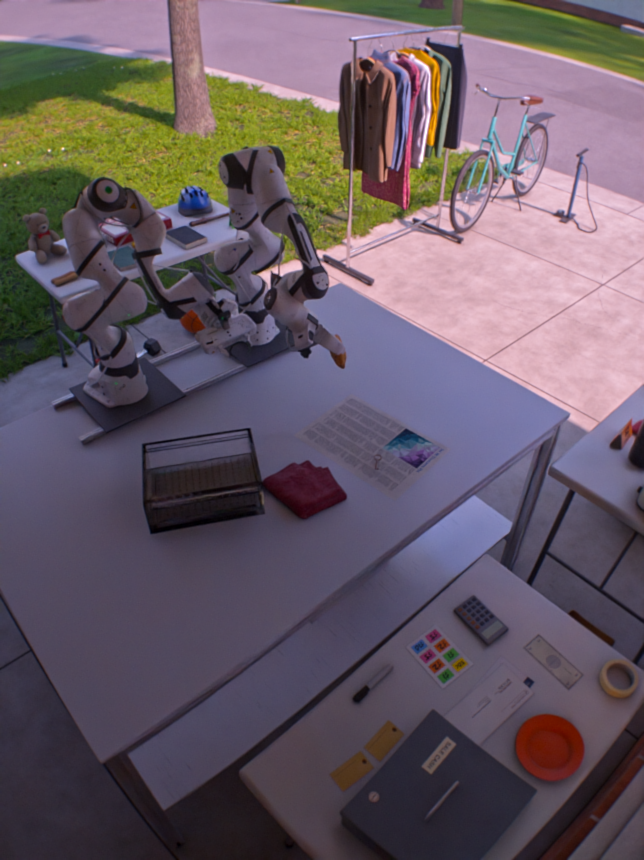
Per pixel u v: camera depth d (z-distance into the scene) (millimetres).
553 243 5140
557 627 1666
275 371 2304
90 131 7286
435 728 1378
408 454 1975
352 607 2281
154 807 1570
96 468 1916
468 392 2219
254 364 2299
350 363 2347
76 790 1968
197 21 6528
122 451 1974
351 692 1529
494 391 2225
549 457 2259
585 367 3828
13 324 4107
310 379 2269
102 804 1940
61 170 6258
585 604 2566
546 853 1752
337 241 5126
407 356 2384
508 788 1269
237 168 1896
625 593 2603
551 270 4780
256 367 2321
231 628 1513
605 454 2176
